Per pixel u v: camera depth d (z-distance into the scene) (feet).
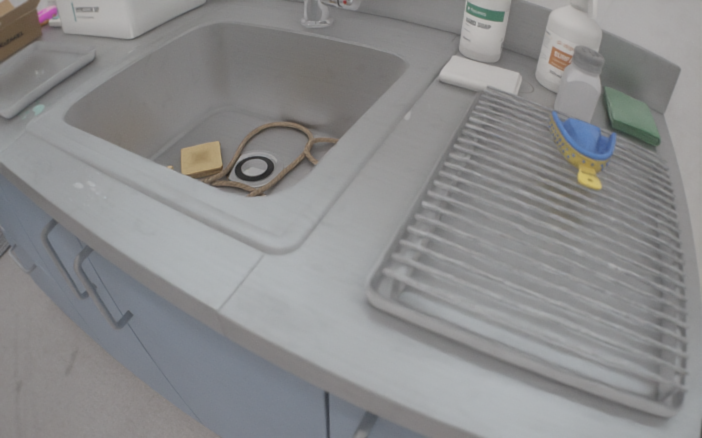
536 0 1.848
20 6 1.974
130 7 1.930
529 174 1.161
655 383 0.792
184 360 1.800
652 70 1.667
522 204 1.074
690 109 1.710
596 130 1.240
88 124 1.726
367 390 0.826
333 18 2.185
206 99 2.440
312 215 1.132
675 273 0.932
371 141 1.366
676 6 1.421
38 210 1.668
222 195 1.181
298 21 2.143
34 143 1.389
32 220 1.902
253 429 2.113
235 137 2.337
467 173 1.156
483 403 0.803
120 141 1.951
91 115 1.725
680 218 1.216
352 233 1.112
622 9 1.619
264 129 2.393
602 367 0.836
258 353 0.974
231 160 2.146
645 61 1.662
